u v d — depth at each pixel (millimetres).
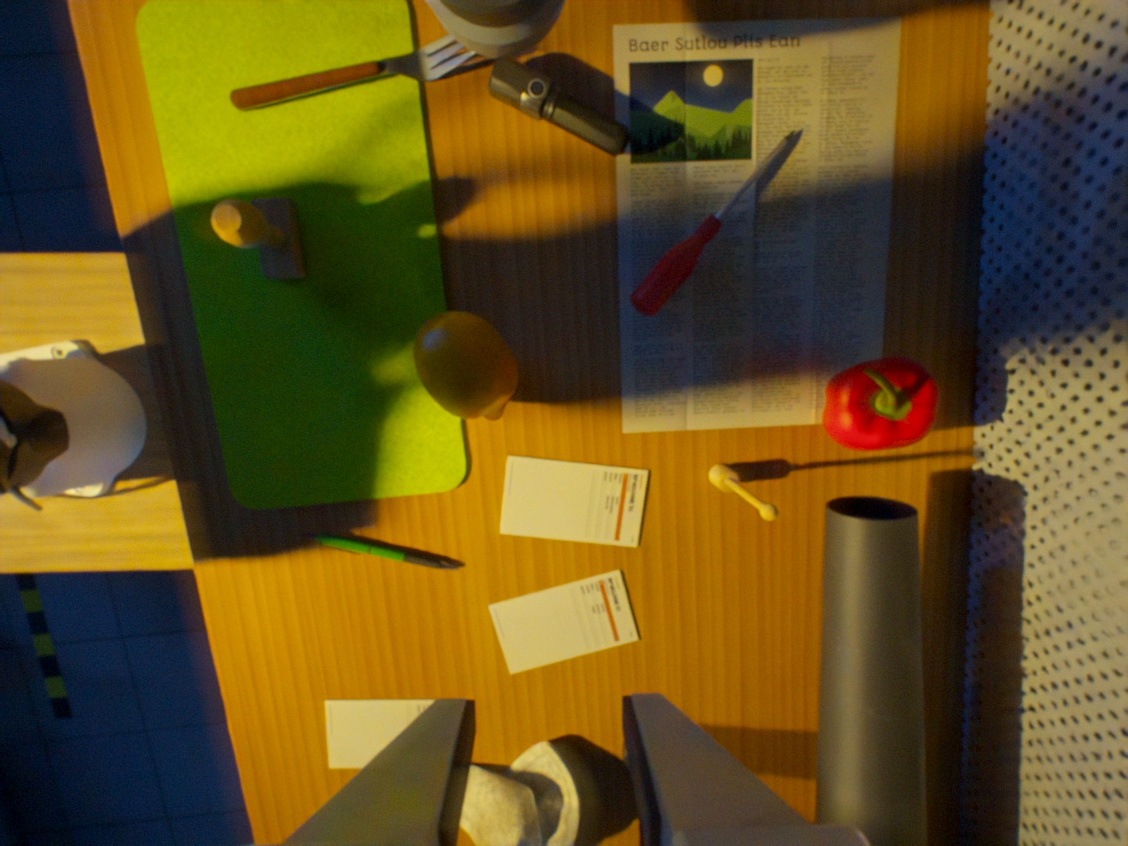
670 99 416
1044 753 425
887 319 450
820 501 475
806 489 473
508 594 481
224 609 475
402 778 87
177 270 426
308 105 407
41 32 1186
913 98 421
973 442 470
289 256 408
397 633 484
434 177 421
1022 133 412
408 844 71
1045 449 399
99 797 1505
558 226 429
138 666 1443
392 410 447
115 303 585
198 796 1514
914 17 412
